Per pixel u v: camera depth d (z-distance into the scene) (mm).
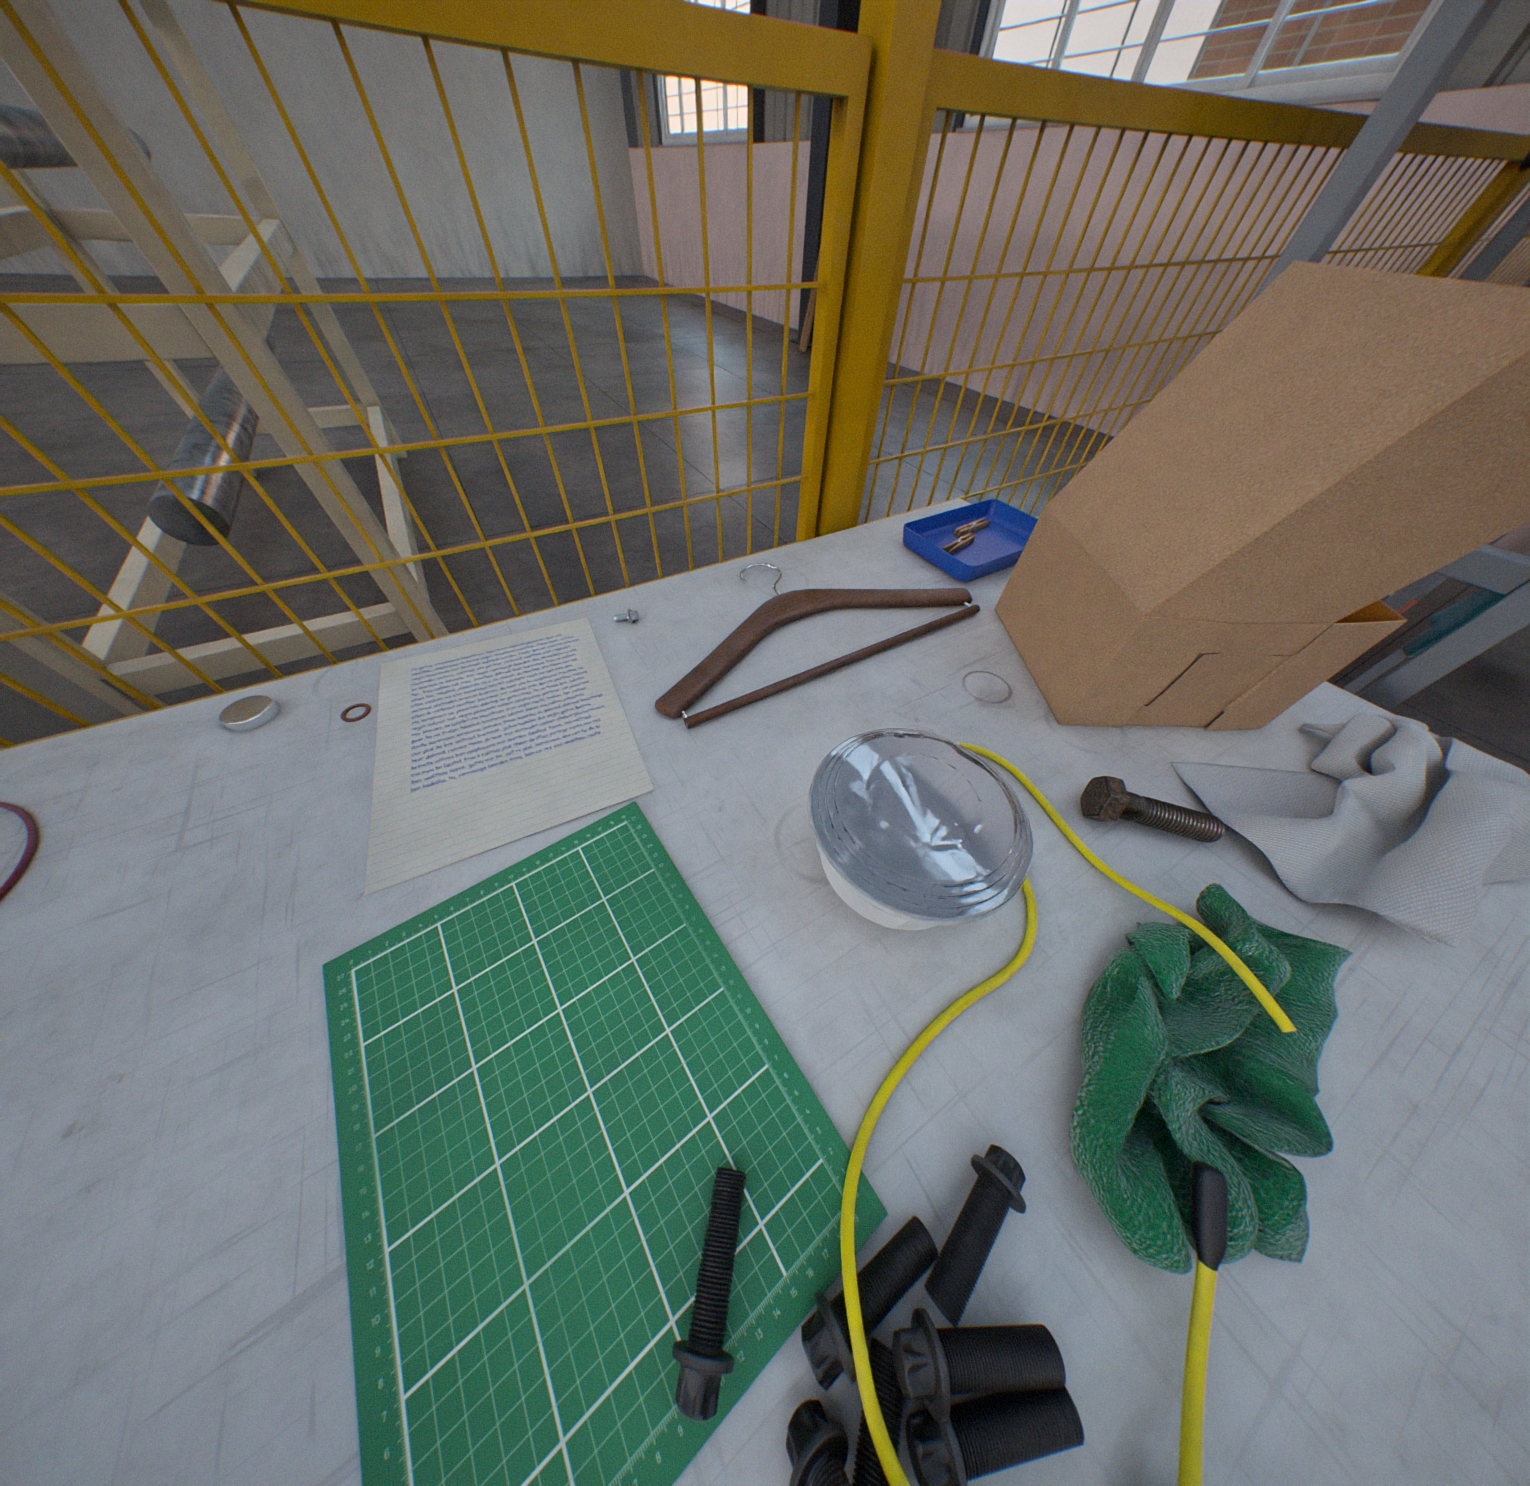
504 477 2679
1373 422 290
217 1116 256
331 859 350
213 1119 255
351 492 1170
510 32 325
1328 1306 228
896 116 450
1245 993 283
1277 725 477
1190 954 314
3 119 1074
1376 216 2334
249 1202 236
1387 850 380
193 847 354
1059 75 510
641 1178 242
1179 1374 213
